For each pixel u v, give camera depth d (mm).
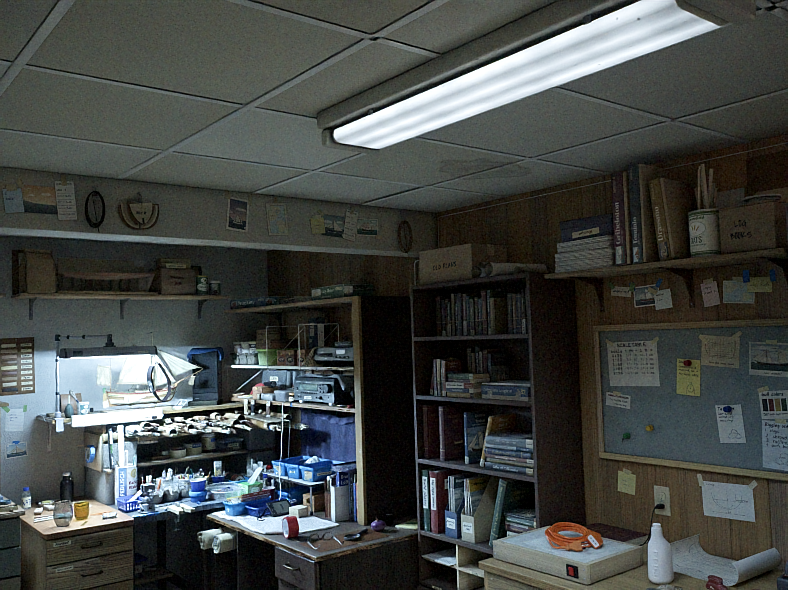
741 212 2559
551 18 1560
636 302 3153
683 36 1512
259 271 5601
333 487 4076
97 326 4849
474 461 3580
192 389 5049
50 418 4418
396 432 4133
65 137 2469
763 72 2035
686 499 2966
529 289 3199
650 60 1917
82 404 4448
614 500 3226
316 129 2449
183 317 5211
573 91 2181
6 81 1920
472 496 3526
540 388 3198
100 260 4864
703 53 1881
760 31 1752
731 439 2813
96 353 4200
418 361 3801
